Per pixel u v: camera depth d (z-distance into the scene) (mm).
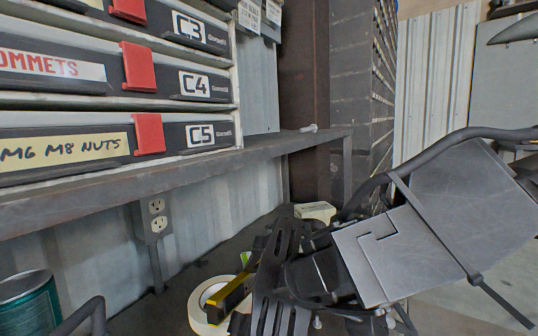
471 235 117
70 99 151
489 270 1692
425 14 2607
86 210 141
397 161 3030
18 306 239
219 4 254
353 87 971
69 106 178
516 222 114
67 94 150
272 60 923
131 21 183
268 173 883
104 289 440
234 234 724
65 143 152
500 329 409
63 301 375
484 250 114
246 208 818
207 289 451
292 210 893
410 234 126
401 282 119
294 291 182
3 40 127
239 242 673
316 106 881
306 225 269
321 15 884
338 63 989
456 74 2525
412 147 2906
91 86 163
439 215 125
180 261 576
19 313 240
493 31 2284
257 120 837
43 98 140
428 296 1487
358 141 997
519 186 118
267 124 862
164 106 221
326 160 1017
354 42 938
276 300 205
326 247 189
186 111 298
